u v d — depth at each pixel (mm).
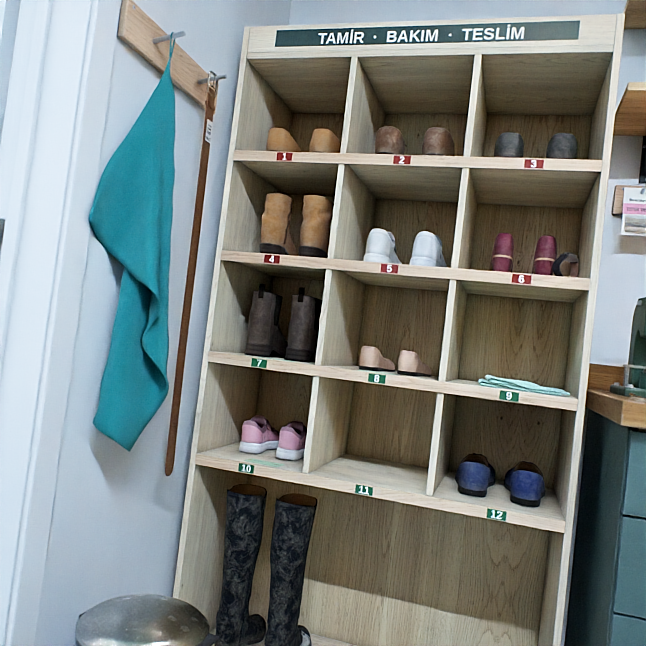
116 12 1208
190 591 1667
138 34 1271
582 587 1477
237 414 1842
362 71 1632
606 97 1448
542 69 1527
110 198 1251
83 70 1154
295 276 1916
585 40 1423
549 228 1771
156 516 1570
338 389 1728
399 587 1817
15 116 1182
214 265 1729
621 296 1715
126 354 1250
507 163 1446
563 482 1489
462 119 1862
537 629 1706
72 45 1157
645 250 1706
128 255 1261
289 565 1599
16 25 1250
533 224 1784
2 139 1195
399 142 1619
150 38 1311
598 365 1697
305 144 1997
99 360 1288
